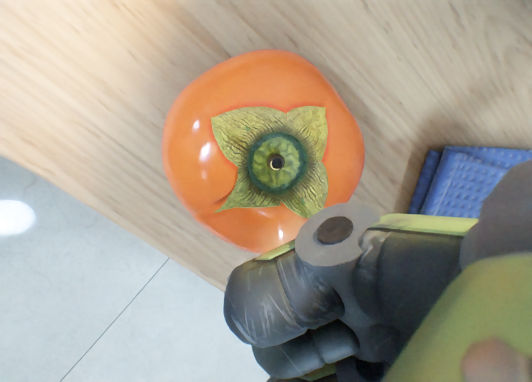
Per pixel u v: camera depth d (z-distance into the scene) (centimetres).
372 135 18.0
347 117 12.3
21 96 13.5
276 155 11.7
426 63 17.7
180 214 16.3
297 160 11.9
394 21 16.7
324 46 16.1
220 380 121.4
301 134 11.4
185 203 12.0
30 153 14.1
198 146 10.7
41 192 91.6
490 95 19.3
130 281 104.0
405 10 16.7
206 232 16.9
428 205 18.3
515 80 19.4
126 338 108.2
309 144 11.4
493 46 18.5
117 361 109.3
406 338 5.5
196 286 110.1
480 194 19.4
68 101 13.9
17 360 101.3
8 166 88.4
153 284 106.1
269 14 15.1
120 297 104.4
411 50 17.3
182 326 112.3
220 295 113.2
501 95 19.4
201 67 14.9
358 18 16.2
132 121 14.7
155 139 15.2
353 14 16.1
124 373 110.9
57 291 99.1
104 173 15.0
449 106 18.8
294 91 11.0
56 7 13.2
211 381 120.5
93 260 99.5
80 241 97.3
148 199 15.7
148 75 14.5
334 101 12.0
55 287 98.7
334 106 11.9
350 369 6.9
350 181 12.5
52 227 94.5
